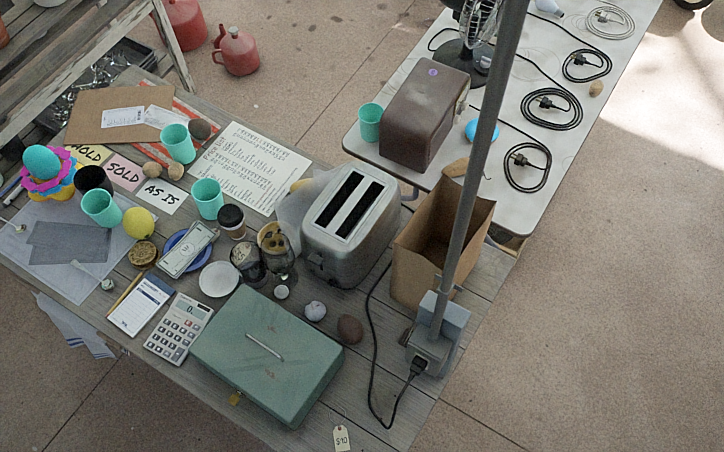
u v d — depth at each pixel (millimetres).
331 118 2779
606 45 1960
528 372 2207
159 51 2745
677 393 2158
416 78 1686
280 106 2820
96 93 1835
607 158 2638
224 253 1572
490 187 1717
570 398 2159
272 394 1307
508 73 513
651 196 2543
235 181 1674
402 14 3083
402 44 2985
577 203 2536
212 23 3086
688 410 2130
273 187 1662
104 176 1572
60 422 2163
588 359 2224
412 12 3088
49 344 2302
